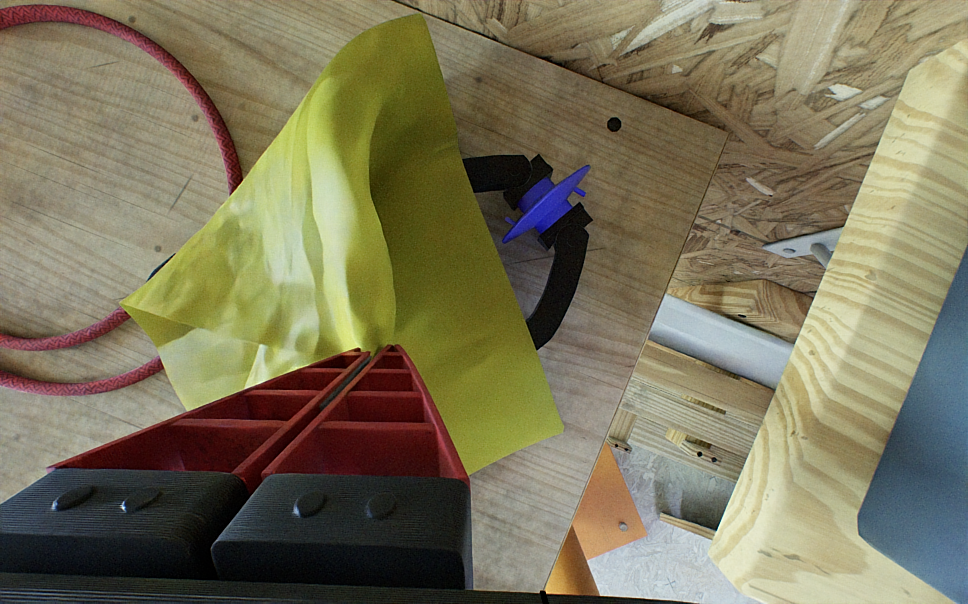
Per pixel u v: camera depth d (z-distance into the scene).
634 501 0.916
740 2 0.127
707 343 0.416
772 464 0.117
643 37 0.155
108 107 0.191
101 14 0.190
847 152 0.172
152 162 0.191
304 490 0.056
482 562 0.193
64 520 0.051
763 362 0.414
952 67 0.110
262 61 0.189
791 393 0.120
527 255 0.190
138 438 0.071
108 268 0.193
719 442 0.424
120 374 0.194
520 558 0.193
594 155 0.188
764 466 0.120
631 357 0.190
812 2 0.118
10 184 0.192
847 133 0.162
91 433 0.195
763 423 0.126
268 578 0.051
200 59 0.190
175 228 0.192
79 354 0.194
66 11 0.183
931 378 0.102
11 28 0.191
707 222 0.298
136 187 0.192
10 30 0.191
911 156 0.112
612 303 0.190
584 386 0.191
